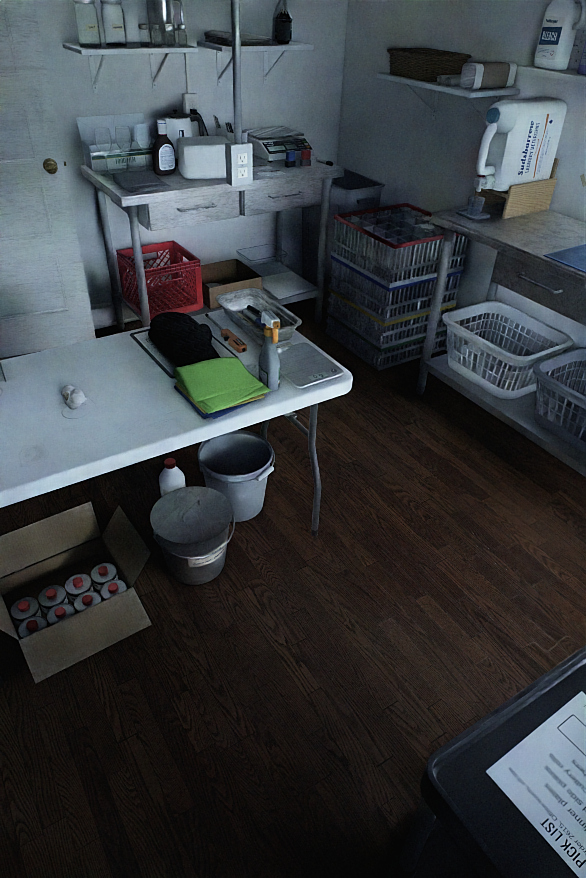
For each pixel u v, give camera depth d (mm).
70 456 1476
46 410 1624
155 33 2823
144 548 1985
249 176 1869
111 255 3282
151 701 1766
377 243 2955
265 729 1711
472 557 2247
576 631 2005
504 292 3036
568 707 887
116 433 1554
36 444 1508
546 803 782
